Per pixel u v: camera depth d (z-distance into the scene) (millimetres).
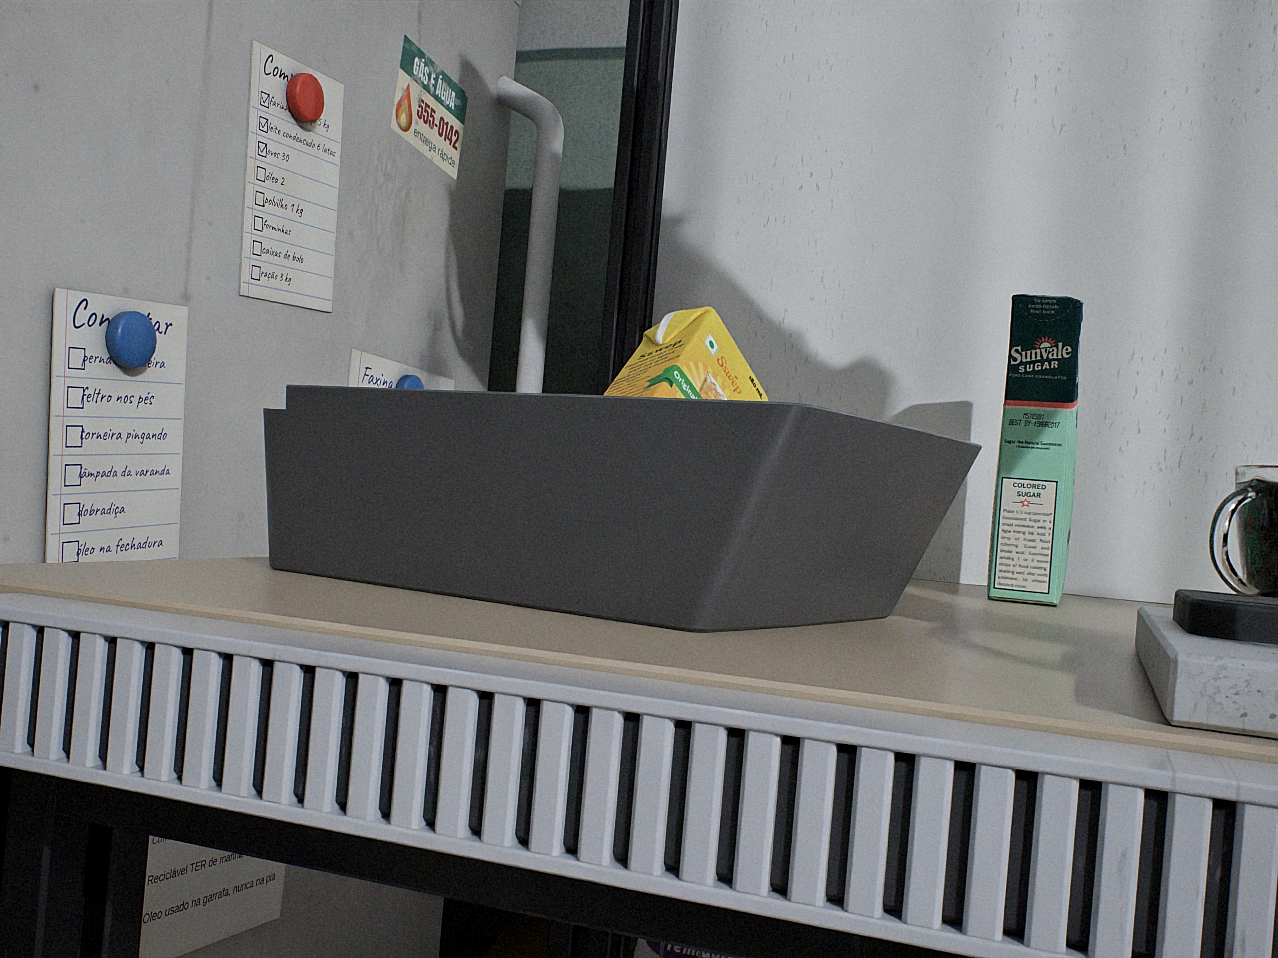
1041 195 895
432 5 937
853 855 273
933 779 268
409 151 923
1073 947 263
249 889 812
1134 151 869
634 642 369
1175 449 859
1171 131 864
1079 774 257
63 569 442
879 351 928
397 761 311
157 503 705
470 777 306
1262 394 834
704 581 405
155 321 692
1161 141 865
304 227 811
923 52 922
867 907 272
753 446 394
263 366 785
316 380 838
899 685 324
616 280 953
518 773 302
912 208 921
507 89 1056
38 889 397
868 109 936
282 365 803
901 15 930
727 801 286
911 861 269
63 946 406
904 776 273
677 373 529
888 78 932
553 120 1043
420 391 468
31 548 631
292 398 505
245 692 326
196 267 721
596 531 427
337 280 851
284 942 854
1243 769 262
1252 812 248
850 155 939
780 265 946
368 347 893
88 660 344
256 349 777
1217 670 289
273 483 512
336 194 841
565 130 1895
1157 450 863
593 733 294
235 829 373
